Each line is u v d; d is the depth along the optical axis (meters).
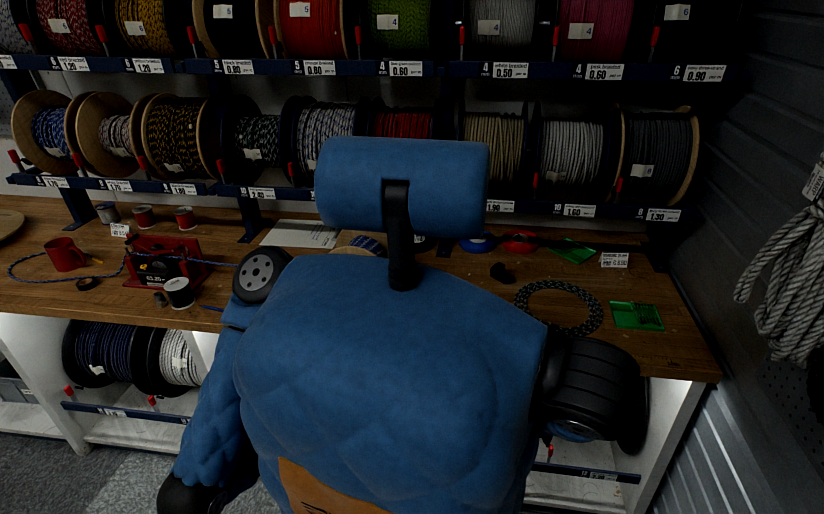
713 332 1.222
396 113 1.418
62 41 1.383
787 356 0.770
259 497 1.778
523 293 1.415
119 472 1.878
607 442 1.871
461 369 0.462
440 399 0.441
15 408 2.065
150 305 1.386
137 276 1.479
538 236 1.716
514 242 1.635
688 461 1.313
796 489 0.885
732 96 1.209
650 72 1.112
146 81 1.707
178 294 1.340
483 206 0.486
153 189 1.507
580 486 1.712
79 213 1.833
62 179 1.542
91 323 1.809
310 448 0.516
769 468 0.963
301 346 0.501
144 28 1.322
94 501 1.777
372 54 1.320
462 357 0.473
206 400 0.636
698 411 1.274
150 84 1.711
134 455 1.943
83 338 1.783
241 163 1.554
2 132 1.895
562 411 0.495
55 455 1.952
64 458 1.939
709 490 1.191
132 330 1.769
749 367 1.052
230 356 0.646
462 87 1.546
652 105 1.484
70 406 1.806
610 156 1.382
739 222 1.134
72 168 1.751
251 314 0.654
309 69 1.235
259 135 1.484
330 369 0.480
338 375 0.474
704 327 1.280
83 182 1.536
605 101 1.499
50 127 1.573
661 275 1.487
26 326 1.653
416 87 1.569
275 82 1.634
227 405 0.635
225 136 1.448
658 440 1.390
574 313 1.329
